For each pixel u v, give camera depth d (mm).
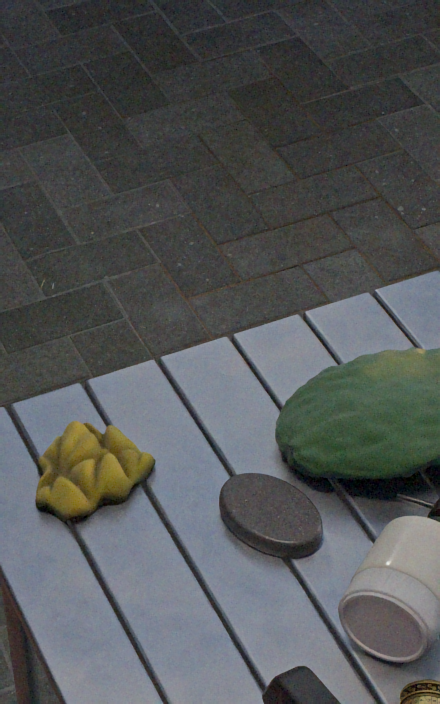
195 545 1334
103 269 2702
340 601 1222
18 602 1308
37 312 2642
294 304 2608
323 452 1344
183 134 2939
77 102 3031
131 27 3189
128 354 2558
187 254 2712
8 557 1340
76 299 2656
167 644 1268
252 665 1252
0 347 2592
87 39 3172
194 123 2959
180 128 2952
